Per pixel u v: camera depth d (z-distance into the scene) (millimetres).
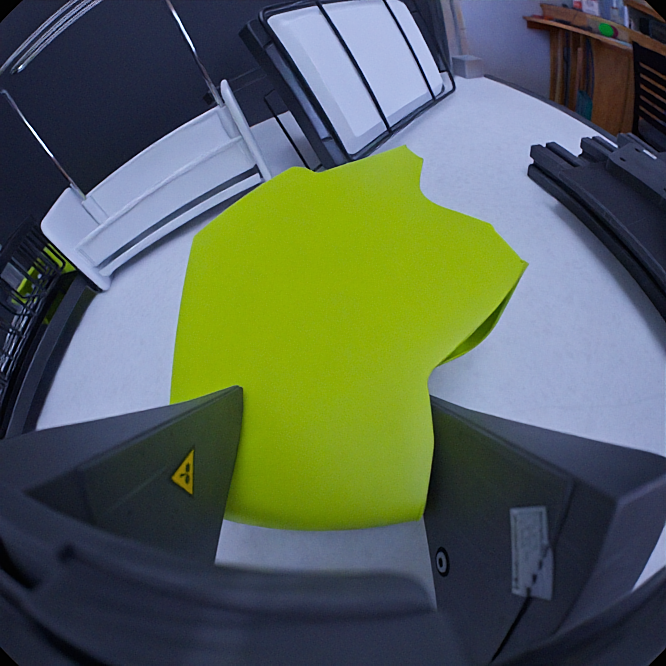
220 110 246
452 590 51
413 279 99
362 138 242
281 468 82
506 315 152
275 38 153
